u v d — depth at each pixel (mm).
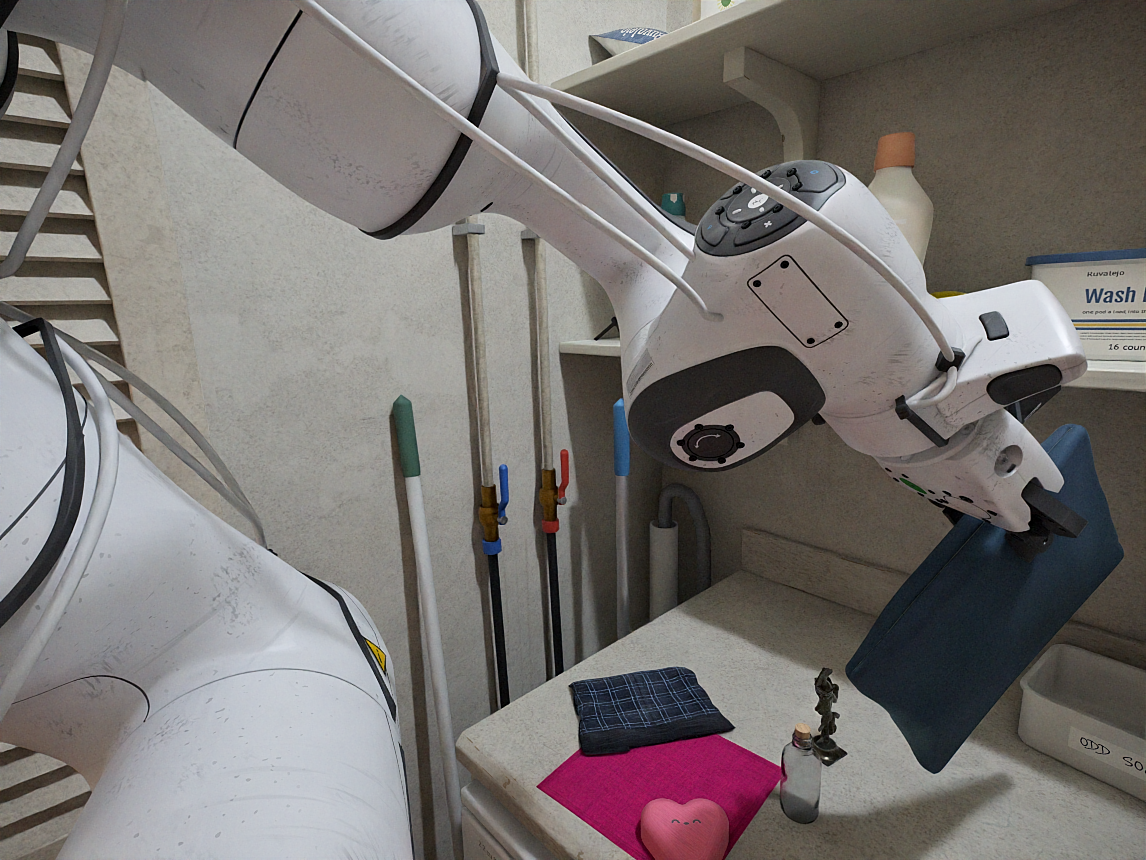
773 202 287
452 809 973
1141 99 728
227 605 240
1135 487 788
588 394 1165
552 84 994
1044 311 328
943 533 958
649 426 346
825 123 983
